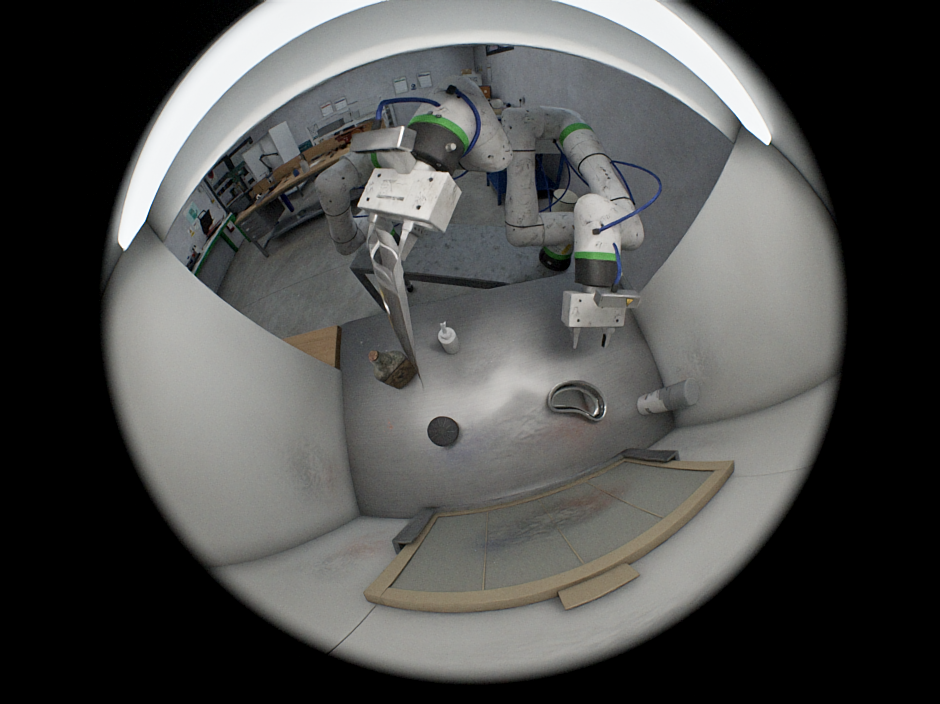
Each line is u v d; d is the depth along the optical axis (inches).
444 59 107.49
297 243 97.03
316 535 7.46
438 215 10.15
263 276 87.94
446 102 8.40
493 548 7.50
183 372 3.67
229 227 100.06
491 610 2.53
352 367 23.02
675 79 2.48
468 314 25.44
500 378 21.53
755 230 5.14
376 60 2.91
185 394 3.40
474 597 3.20
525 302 25.66
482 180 105.27
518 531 9.06
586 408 18.97
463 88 8.32
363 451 18.13
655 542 3.00
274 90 2.10
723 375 9.82
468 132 9.91
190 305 4.94
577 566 3.95
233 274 97.99
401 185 9.95
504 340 23.54
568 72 43.15
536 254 38.13
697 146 19.97
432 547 8.13
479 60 104.32
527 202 25.87
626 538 4.36
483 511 13.60
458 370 22.27
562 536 7.00
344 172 18.33
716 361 10.84
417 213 9.67
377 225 11.33
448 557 6.89
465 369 22.27
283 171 76.59
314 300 73.90
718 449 6.17
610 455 16.06
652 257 49.12
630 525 5.19
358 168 19.07
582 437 17.58
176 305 3.76
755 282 6.16
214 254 87.49
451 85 7.75
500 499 14.94
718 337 10.67
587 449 16.87
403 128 6.40
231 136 2.31
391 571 4.94
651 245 48.22
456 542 8.73
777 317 4.10
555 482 15.49
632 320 23.19
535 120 18.47
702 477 4.71
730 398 8.55
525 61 59.72
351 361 23.40
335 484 13.54
